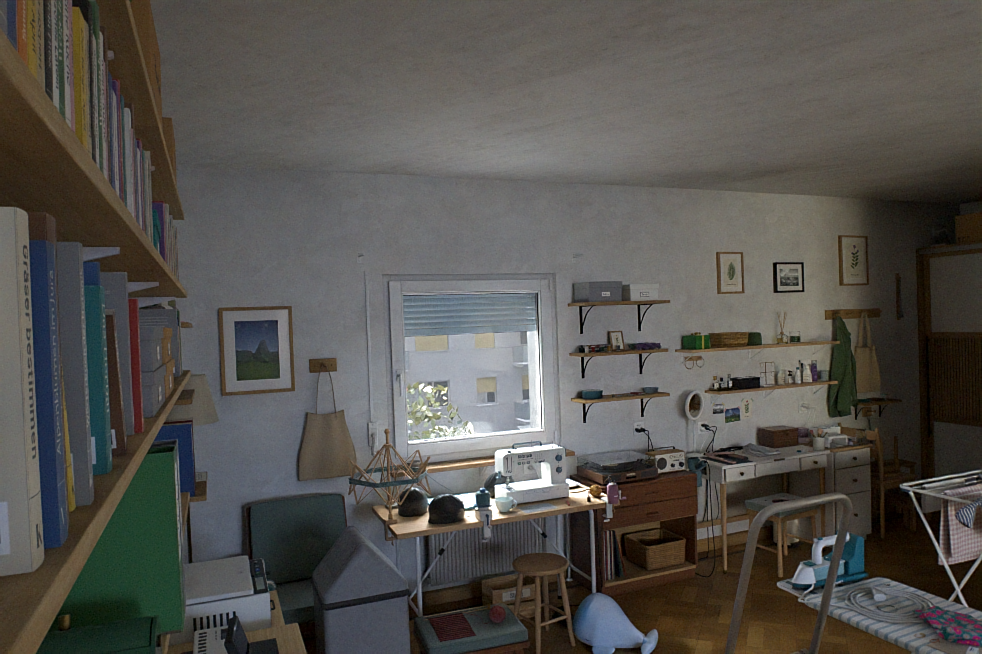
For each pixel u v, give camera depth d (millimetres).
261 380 3964
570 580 4673
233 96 2730
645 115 3208
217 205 3894
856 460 5127
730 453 4706
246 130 3206
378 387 4244
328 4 1981
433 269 4378
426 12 2059
